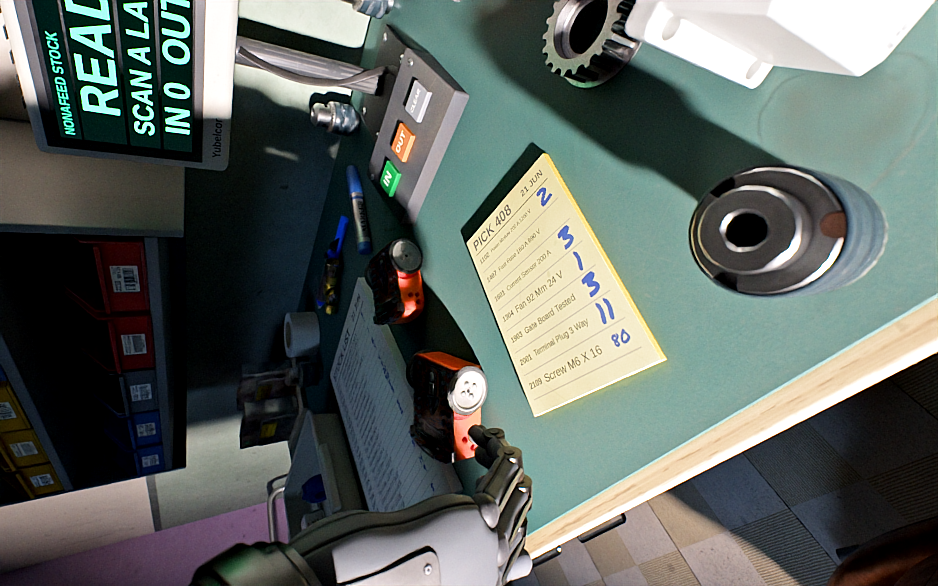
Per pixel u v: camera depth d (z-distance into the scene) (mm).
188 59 384
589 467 251
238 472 1503
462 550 158
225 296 850
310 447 719
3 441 630
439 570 151
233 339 957
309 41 563
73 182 469
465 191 364
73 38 344
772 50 144
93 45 352
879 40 136
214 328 908
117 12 343
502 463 199
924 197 137
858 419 746
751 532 888
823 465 787
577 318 253
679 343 205
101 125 398
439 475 379
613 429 237
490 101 334
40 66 350
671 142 208
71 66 358
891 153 143
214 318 885
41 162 473
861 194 124
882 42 137
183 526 1677
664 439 211
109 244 455
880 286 145
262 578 122
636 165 225
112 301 512
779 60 155
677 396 206
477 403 330
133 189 494
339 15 553
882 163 145
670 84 209
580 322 251
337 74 478
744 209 126
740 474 906
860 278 150
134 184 500
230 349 980
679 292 205
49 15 329
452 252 382
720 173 189
